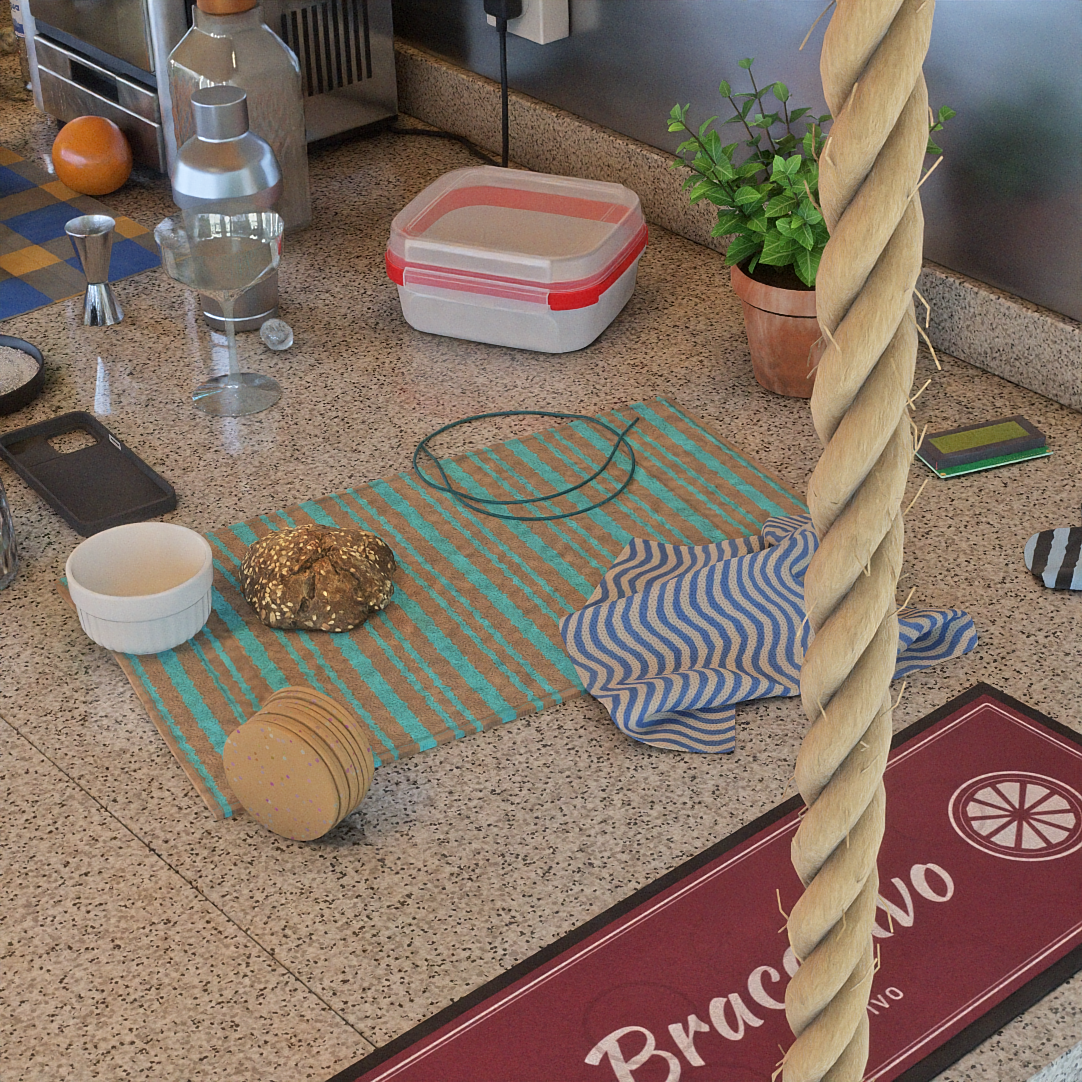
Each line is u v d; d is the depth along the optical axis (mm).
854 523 583
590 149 2257
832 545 588
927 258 1978
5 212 2284
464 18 2356
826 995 666
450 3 2365
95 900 1415
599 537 1743
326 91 2347
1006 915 1376
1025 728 1530
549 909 1397
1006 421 1859
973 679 1585
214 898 1413
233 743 1442
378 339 2036
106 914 1403
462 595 1681
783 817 1458
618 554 1722
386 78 2390
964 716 1543
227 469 1851
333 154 2390
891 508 582
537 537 1745
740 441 1868
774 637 1600
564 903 1401
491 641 1631
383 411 1926
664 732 1539
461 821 1470
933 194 1946
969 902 1386
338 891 1416
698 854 1432
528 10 2214
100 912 1405
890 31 520
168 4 2188
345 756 1425
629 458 1842
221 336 2049
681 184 2171
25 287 2141
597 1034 1301
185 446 1884
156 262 2179
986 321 1935
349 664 1611
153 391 1965
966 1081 1269
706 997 1324
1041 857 1419
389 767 1519
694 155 2161
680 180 2170
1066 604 1659
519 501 1785
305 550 1656
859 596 596
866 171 538
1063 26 1778
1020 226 1885
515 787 1498
